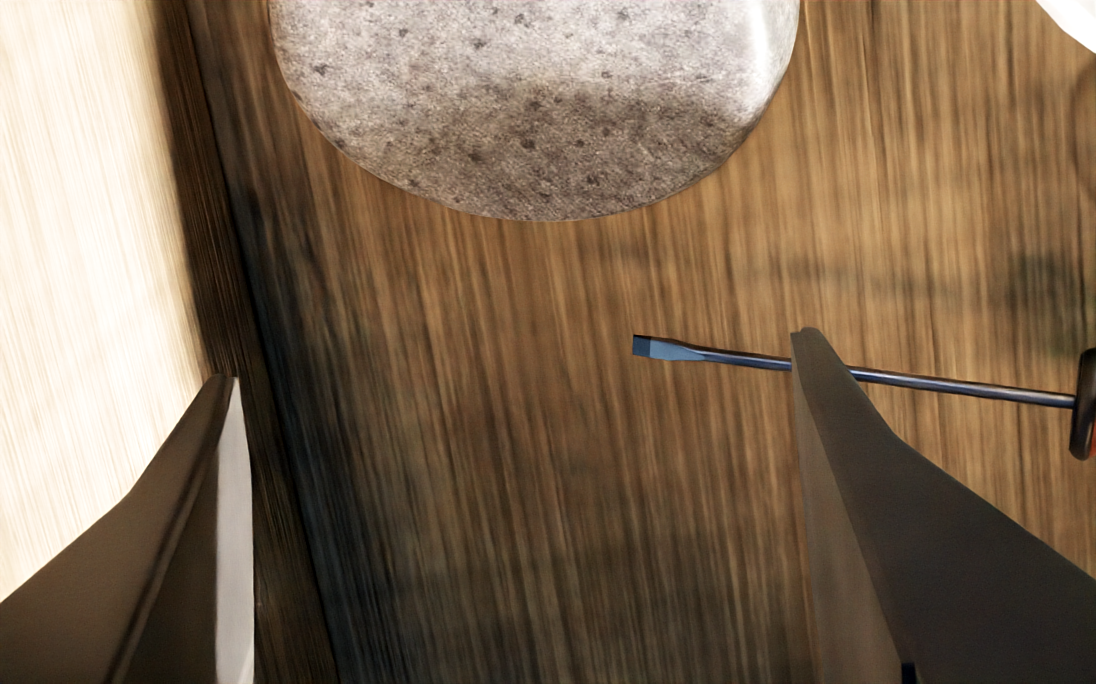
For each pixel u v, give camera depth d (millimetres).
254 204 486
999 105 447
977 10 438
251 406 494
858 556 243
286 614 511
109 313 434
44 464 411
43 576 248
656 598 515
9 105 400
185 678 253
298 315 497
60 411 417
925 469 253
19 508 403
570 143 430
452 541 518
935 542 240
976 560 236
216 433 275
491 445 504
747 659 519
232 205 487
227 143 480
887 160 456
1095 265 459
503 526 513
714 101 422
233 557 277
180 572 254
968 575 234
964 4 438
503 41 422
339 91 434
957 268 464
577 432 498
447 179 438
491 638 529
